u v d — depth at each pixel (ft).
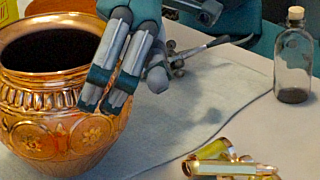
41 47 2.323
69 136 2.024
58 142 2.029
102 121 2.054
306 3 4.079
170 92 2.680
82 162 2.144
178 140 2.418
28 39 2.248
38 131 2.015
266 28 4.249
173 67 2.788
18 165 2.339
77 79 2.016
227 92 2.660
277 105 2.579
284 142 2.389
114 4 1.860
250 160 2.162
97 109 2.041
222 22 4.132
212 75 2.770
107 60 1.806
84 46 2.326
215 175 2.259
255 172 2.034
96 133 2.055
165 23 3.172
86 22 2.241
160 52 1.907
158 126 2.496
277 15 4.280
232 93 2.652
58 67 2.395
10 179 2.282
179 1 2.276
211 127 2.471
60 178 2.273
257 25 4.101
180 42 3.016
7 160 2.365
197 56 2.898
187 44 2.998
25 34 2.230
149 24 1.857
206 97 2.639
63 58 2.381
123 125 2.153
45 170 2.180
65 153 2.060
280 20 4.277
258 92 2.642
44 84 2.000
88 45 2.313
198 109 2.575
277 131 2.444
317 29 4.088
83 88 1.853
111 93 1.854
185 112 2.562
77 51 2.357
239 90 2.666
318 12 4.037
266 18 4.358
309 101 2.592
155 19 1.877
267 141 2.398
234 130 2.460
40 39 2.279
